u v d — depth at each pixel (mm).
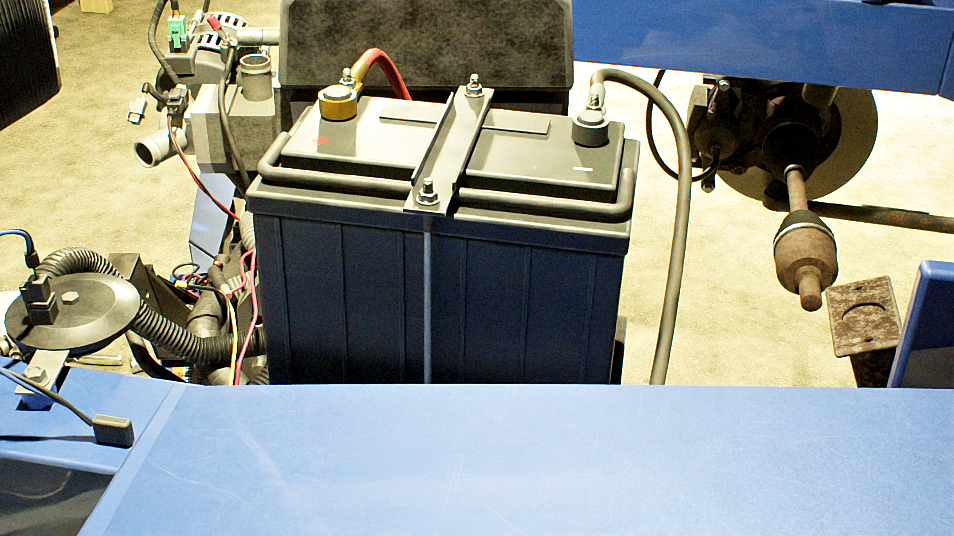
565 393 394
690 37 1456
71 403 713
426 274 674
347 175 682
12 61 694
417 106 758
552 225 658
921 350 529
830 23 1412
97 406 711
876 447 352
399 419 396
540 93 979
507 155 705
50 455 672
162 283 1107
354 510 362
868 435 357
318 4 901
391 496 365
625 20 1460
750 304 2148
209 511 373
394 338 726
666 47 1469
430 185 641
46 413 704
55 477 675
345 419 400
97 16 3344
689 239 2344
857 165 1822
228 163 1244
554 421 383
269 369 761
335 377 754
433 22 913
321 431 397
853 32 1413
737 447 360
